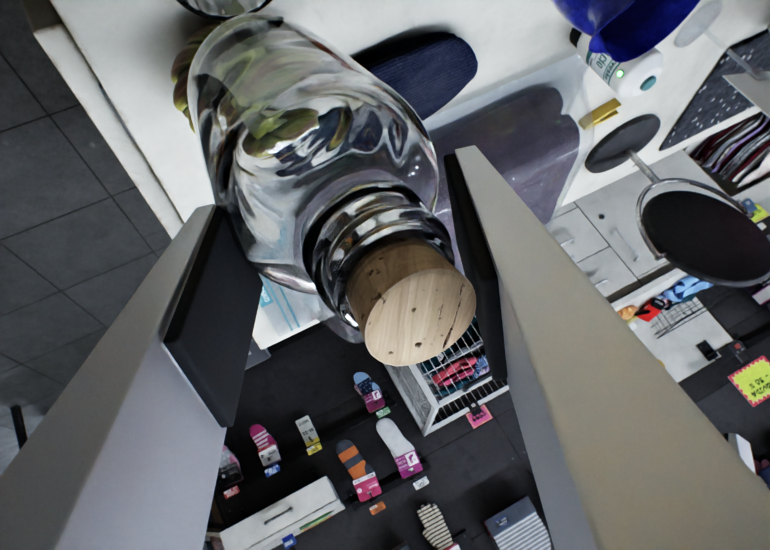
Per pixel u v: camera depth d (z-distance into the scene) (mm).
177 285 69
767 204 2500
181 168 466
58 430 52
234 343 79
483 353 2185
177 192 487
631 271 2046
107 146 1287
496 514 2065
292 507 1930
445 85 508
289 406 2396
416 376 1898
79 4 320
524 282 54
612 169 962
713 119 981
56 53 360
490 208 67
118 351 60
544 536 2035
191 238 79
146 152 433
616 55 437
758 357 2494
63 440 51
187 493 62
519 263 57
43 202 1331
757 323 2569
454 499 2224
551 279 53
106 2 326
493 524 2047
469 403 2354
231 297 82
